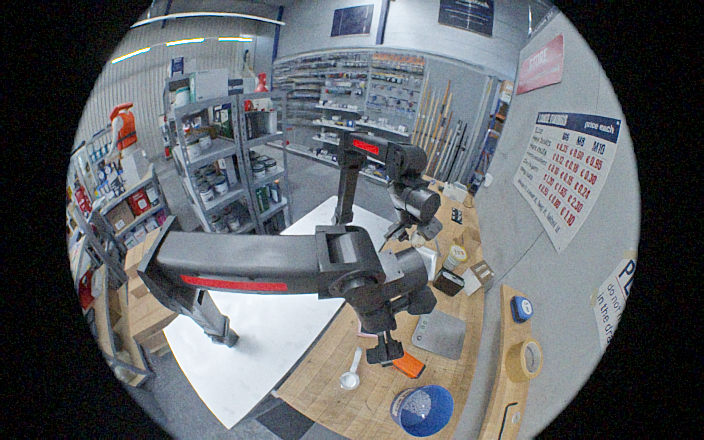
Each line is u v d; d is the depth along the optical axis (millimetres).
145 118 2525
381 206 2621
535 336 188
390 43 3234
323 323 452
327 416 225
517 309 255
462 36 2193
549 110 325
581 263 136
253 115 951
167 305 113
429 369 345
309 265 143
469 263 714
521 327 231
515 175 650
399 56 2059
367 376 335
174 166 3048
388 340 218
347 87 2723
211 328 211
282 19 3818
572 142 205
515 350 171
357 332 425
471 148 2151
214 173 1101
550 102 305
